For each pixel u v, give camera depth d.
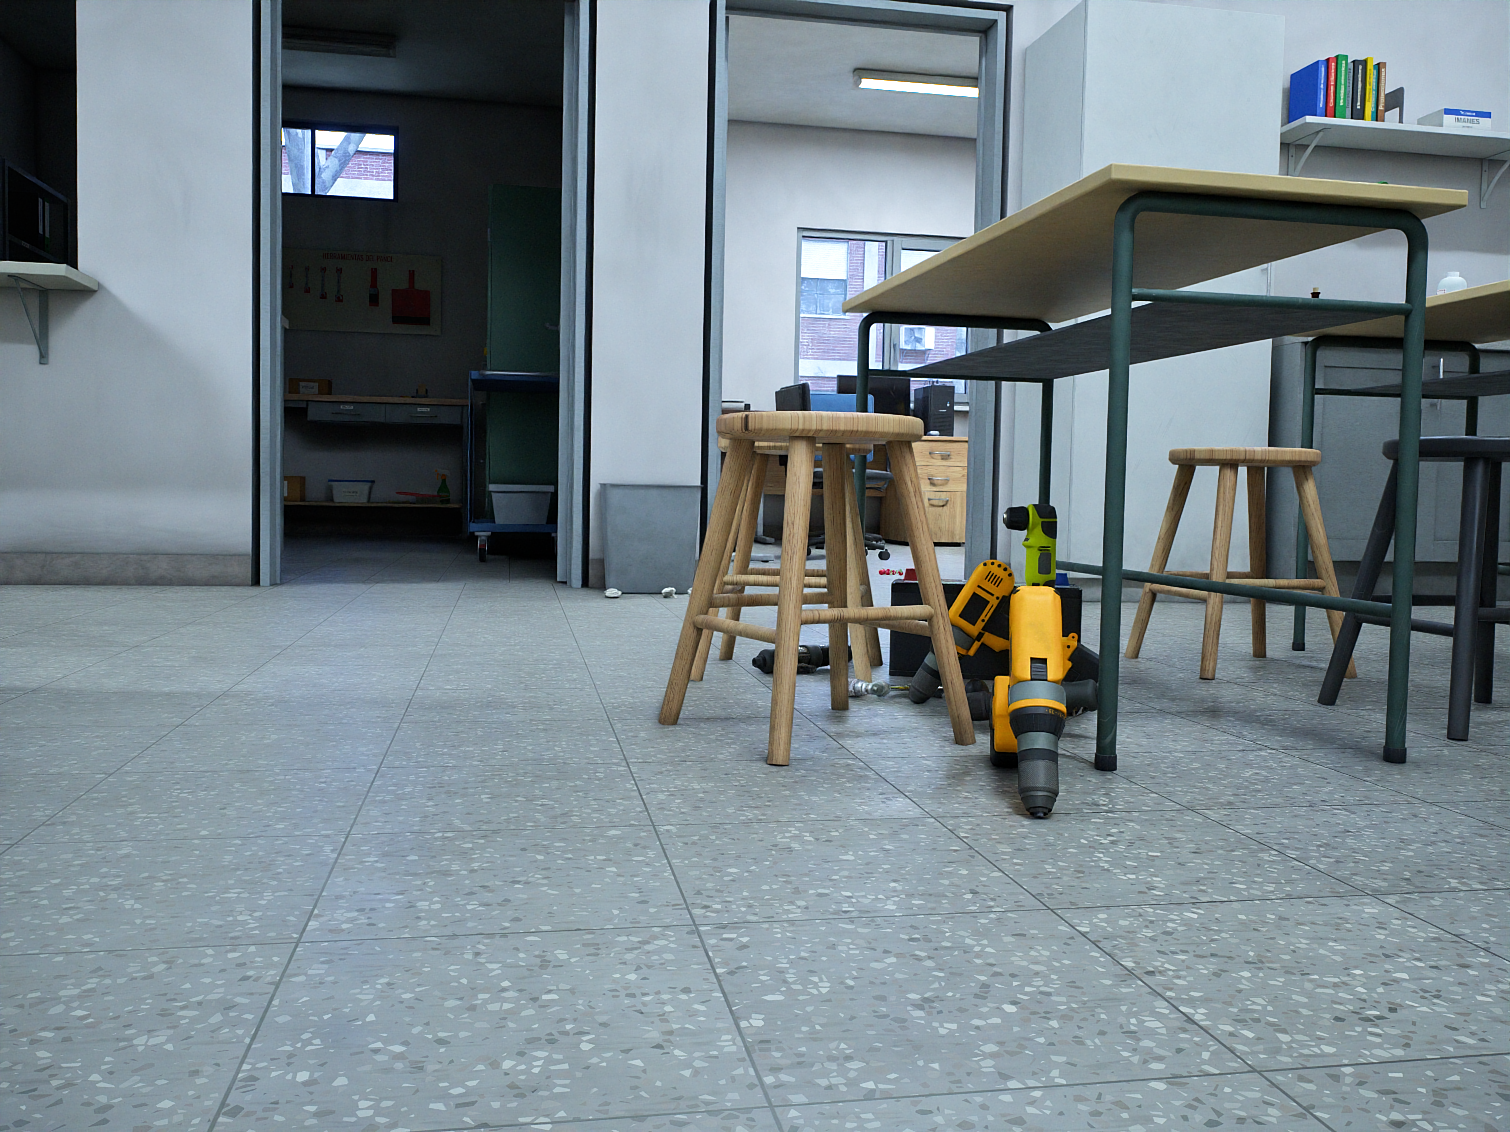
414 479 8.493
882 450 8.858
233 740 1.682
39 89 7.946
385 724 1.815
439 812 1.334
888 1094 0.728
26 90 7.798
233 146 4.077
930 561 1.748
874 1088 0.735
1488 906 1.092
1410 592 1.678
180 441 4.094
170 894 1.053
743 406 6.115
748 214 8.818
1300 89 4.650
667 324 4.366
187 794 1.389
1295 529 4.208
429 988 0.868
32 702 1.934
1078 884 1.131
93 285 3.977
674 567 4.169
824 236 8.972
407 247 8.407
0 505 4.005
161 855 1.162
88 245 4.013
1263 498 2.702
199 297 4.082
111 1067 0.742
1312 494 2.521
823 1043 0.794
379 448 8.441
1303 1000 0.878
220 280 4.091
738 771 1.558
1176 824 1.347
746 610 3.658
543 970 0.904
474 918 1.010
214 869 1.123
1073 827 1.326
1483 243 4.939
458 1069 0.748
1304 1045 0.805
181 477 4.100
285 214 8.254
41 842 1.195
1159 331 1.935
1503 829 1.353
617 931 0.987
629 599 3.941
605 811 1.352
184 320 4.077
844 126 8.860
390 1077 0.737
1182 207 1.584
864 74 7.654
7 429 3.997
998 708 1.567
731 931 0.992
